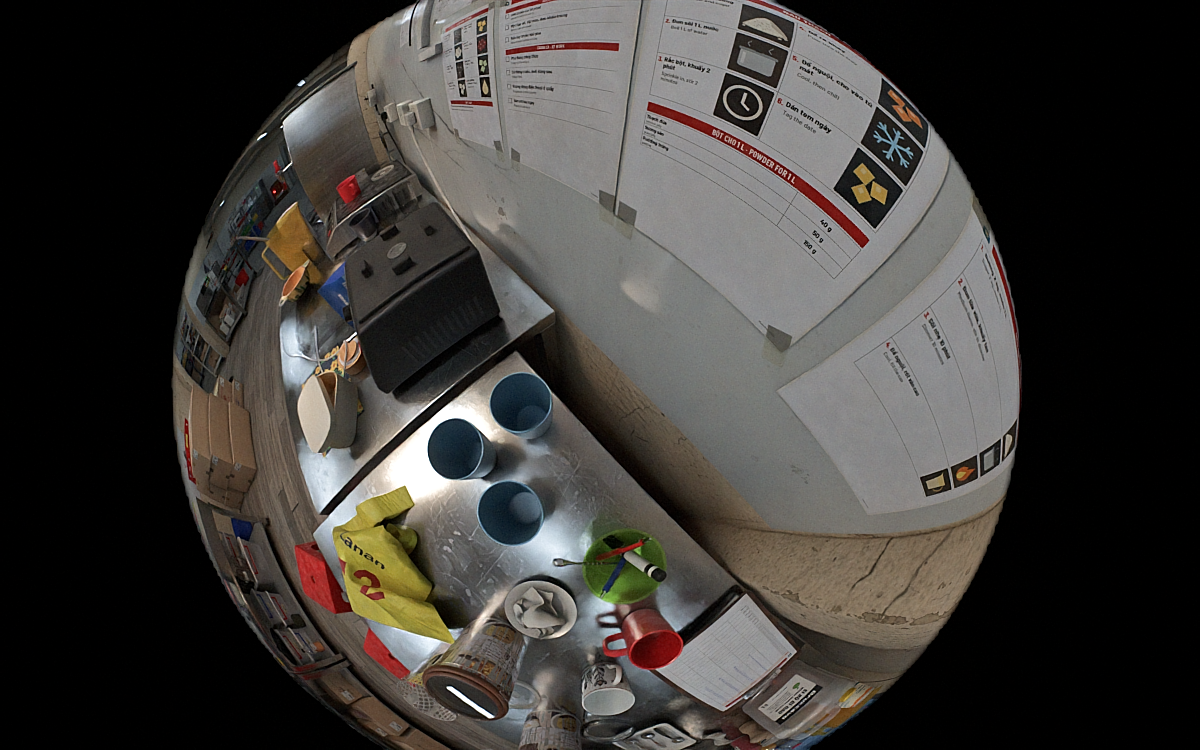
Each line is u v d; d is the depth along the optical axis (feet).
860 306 0.431
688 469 2.006
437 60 0.590
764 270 0.601
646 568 1.005
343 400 1.333
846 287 0.434
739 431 1.161
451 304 1.368
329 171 1.584
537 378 1.260
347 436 1.334
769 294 0.636
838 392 0.608
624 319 1.341
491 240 2.030
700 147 0.478
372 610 0.975
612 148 0.659
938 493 0.317
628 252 0.986
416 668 0.758
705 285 0.813
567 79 0.506
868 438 0.568
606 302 1.363
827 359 0.591
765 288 0.635
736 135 0.390
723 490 1.734
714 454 1.493
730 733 0.621
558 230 1.230
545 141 0.810
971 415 0.181
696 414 1.382
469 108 0.889
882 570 0.484
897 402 0.432
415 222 1.271
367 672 1.808
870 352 0.458
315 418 1.162
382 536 1.041
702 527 2.417
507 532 1.158
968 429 0.194
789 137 0.305
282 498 3.005
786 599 0.890
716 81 0.298
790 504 1.132
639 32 0.254
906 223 0.213
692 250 0.748
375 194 1.878
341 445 1.320
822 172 0.309
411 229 1.247
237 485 2.163
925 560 0.278
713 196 0.564
